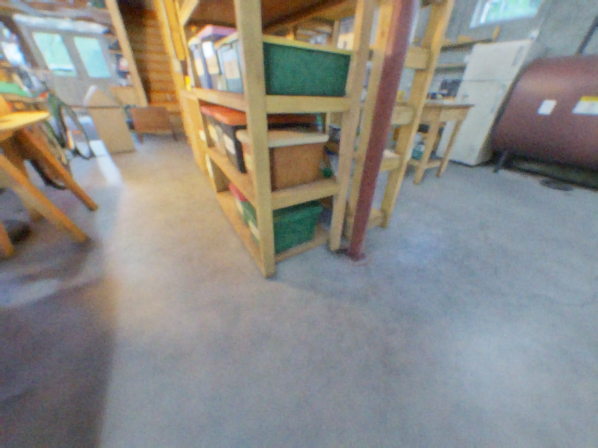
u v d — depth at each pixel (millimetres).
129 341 898
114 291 1108
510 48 2620
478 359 889
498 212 2034
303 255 1403
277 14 1205
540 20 2754
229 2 1062
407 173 2925
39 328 930
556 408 758
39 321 956
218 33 968
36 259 1281
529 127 2613
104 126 3019
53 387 754
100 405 718
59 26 5684
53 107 2228
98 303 1045
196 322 980
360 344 923
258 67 709
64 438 649
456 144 3371
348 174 1176
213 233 1573
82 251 1356
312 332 961
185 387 769
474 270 1343
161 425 681
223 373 811
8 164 1139
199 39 1118
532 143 2647
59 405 714
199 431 673
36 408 705
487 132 3016
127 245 1422
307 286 1184
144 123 3600
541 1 2808
